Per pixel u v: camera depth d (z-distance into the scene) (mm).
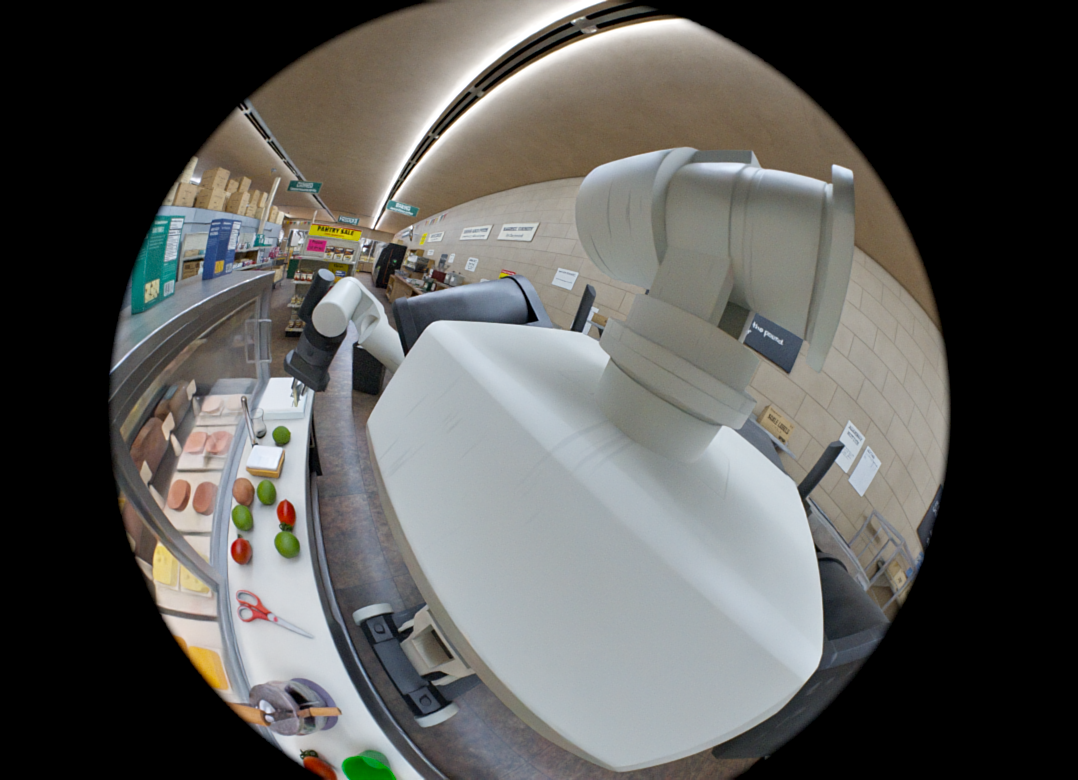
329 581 610
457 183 3008
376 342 363
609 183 57
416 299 197
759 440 128
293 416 598
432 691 411
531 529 52
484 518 57
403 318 180
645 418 65
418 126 1208
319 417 1559
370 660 488
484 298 214
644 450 66
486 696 538
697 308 52
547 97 730
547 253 2385
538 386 81
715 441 92
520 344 117
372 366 2022
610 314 1902
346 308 277
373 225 9369
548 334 156
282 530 308
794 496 71
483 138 1504
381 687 393
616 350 66
